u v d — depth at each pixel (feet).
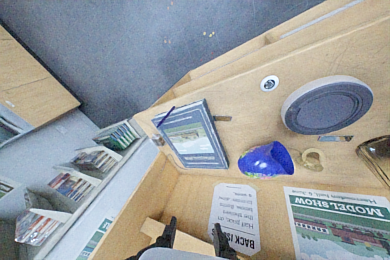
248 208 1.415
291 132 1.014
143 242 1.578
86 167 5.367
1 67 4.370
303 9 1.999
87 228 3.688
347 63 0.646
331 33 1.255
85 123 7.424
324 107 0.731
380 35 0.553
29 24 4.236
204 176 2.060
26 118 4.735
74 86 5.790
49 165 6.027
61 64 5.056
